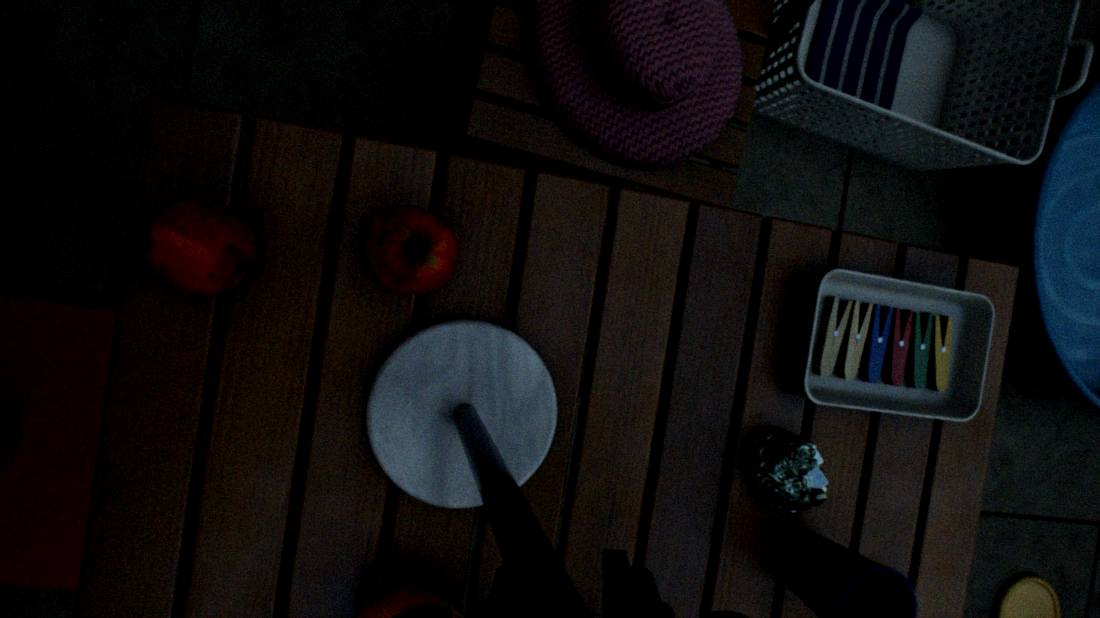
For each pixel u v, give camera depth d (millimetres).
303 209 469
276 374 469
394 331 487
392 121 1183
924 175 1441
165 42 1096
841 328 556
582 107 767
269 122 461
